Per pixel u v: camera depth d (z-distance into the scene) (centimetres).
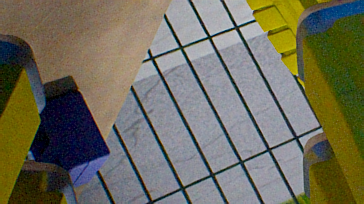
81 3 50.4
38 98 15.8
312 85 15.4
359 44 14.9
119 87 66.6
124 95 68.8
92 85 63.3
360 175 13.6
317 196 17.2
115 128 138.6
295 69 39.3
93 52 57.8
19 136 14.9
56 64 56.6
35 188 17.1
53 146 61.0
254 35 358.9
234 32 343.0
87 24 53.4
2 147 14.3
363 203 13.8
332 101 14.4
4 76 14.8
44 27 50.8
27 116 15.2
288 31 38.1
